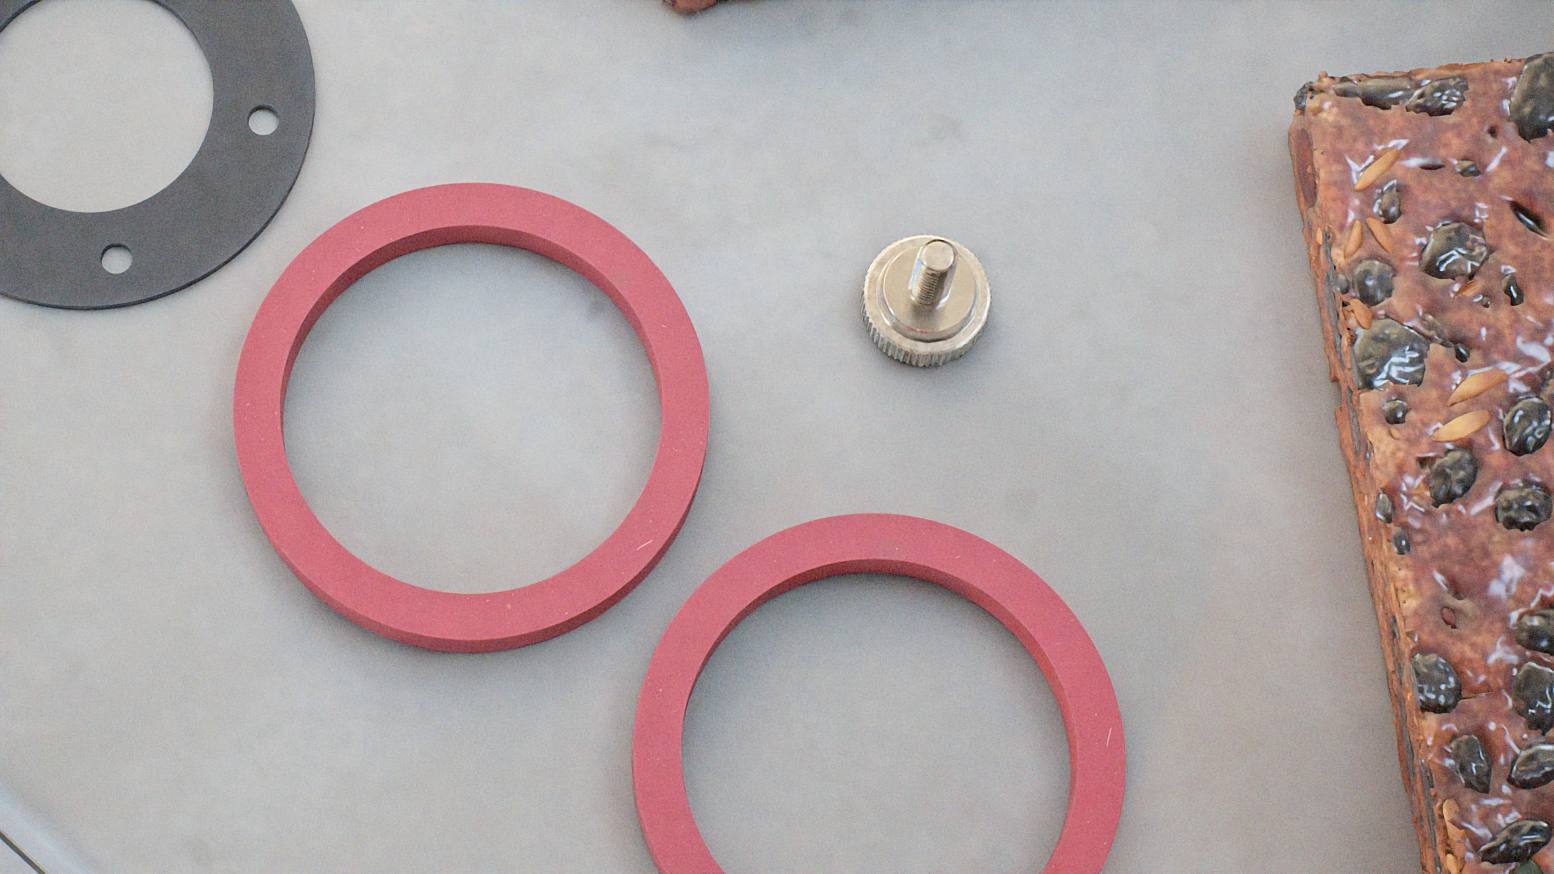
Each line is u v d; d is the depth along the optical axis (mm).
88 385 594
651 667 569
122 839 570
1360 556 584
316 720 576
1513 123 588
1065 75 611
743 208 603
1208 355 595
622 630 581
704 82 610
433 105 609
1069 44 612
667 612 582
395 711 577
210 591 583
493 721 576
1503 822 552
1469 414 572
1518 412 572
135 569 584
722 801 572
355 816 571
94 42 613
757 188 604
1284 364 595
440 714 576
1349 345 578
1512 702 558
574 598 573
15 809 574
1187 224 602
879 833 570
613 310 598
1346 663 579
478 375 594
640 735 566
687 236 602
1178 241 601
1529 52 612
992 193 604
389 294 599
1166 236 602
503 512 587
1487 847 550
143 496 588
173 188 603
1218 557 584
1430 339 577
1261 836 570
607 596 574
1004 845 570
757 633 581
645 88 610
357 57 612
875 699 577
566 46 612
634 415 592
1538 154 586
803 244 601
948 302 588
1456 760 555
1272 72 611
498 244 601
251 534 586
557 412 592
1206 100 609
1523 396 574
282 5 613
